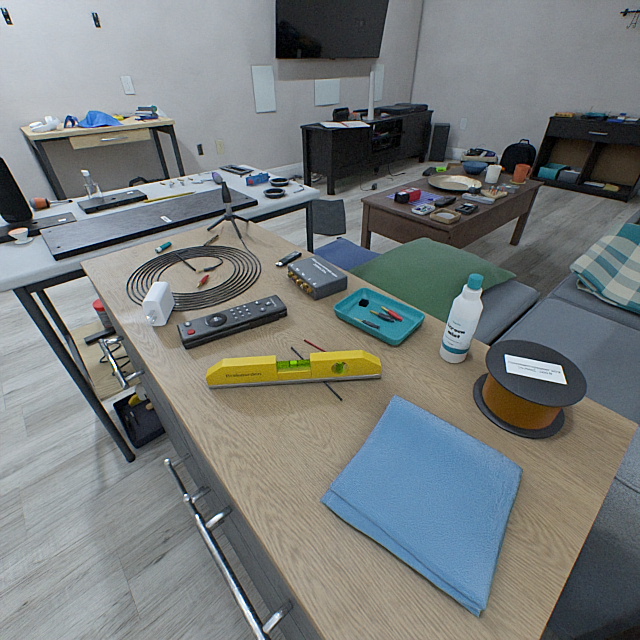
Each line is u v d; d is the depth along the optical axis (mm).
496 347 418
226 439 388
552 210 3003
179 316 576
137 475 1126
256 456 371
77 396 1395
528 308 1196
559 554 295
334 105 3889
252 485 346
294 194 1118
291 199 1091
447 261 1158
